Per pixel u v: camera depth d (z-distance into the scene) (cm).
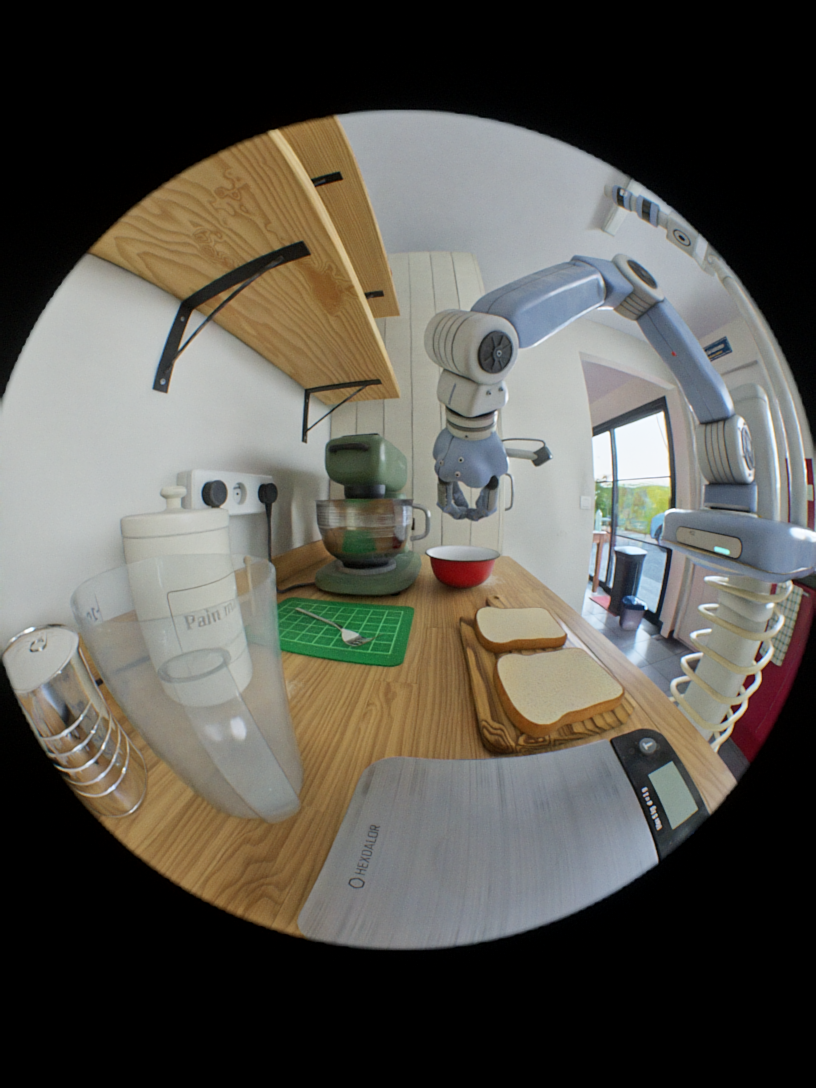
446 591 52.2
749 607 13.5
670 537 28.3
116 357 12.8
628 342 113.0
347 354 49.3
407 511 51.4
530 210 41.3
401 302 78.0
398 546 51.8
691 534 22.4
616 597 200.6
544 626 29.1
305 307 31.0
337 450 43.8
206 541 17.7
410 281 76.0
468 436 27.1
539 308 17.1
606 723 12.7
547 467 137.0
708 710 15.6
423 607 44.3
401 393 82.9
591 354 121.5
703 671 22.8
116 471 18.1
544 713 14.8
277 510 58.6
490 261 88.4
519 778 9.9
